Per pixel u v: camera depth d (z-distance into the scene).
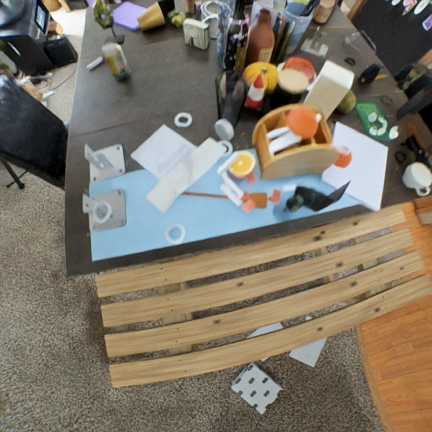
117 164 0.546
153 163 0.550
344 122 0.602
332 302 0.714
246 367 1.157
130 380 0.635
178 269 0.752
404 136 0.594
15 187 1.521
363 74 0.631
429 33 1.176
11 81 0.664
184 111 0.604
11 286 1.289
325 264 0.755
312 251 1.379
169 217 0.508
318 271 0.748
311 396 1.105
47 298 1.274
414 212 1.462
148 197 0.522
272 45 0.572
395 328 1.211
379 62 0.706
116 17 0.767
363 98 0.638
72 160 0.558
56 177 0.848
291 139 0.401
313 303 0.714
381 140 0.586
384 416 1.062
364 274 0.741
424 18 1.193
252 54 0.596
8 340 1.183
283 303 0.716
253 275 0.746
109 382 1.130
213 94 0.625
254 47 0.570
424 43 1.200
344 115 0.610
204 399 1.111
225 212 0.512
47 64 1.879
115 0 2.359
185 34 0.669
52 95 1.822
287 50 0.680
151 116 0.599
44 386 1.109
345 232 0.791
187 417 1.076
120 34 0.740
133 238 0.492
